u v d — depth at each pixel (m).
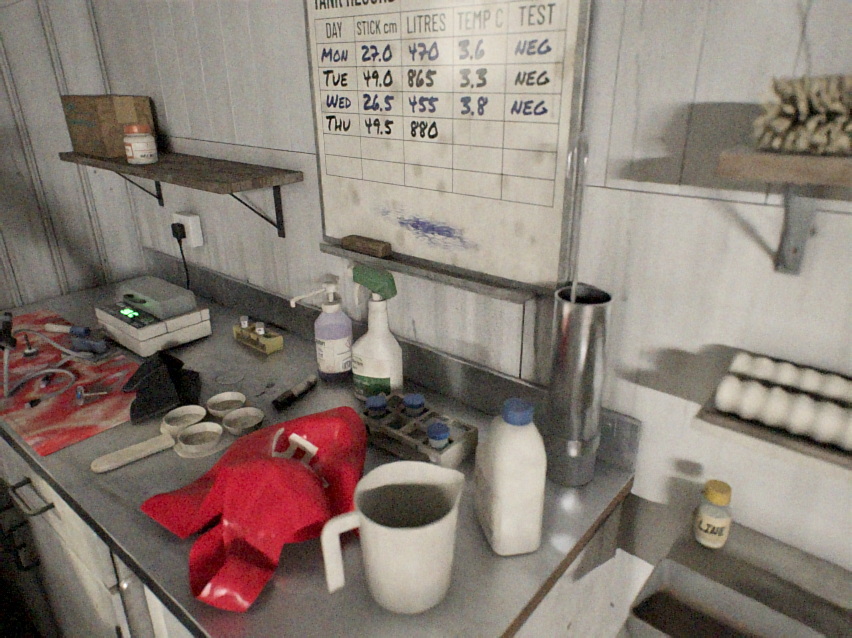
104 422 1.104
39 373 1.267
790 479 0.810
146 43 1.529
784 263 0.731
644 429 0.929
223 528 0.778
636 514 0.986
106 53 1.678
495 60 0.890
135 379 1.189
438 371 1.169
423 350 1.179
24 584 1.568
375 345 1.101
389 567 0.676
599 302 0.868
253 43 1.260
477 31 0.895
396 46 1.001
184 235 1.618
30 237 1.667
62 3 1.601
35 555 1.342
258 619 0.706
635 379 0.914
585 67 0.810
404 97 1.022
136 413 1.104
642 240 0.842
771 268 0.748
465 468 0.964
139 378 1.190
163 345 1.364
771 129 0.570
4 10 1.514
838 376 0.706
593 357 0.835
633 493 0.978
